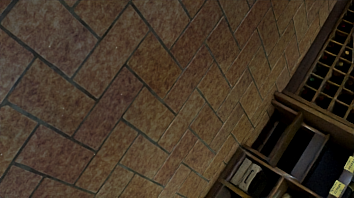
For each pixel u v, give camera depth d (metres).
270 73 2.214
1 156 1.001
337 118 2.260
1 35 0.852
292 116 2.393
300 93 2.497
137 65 1.281
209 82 1.704
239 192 2.204
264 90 2.256
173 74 1.464
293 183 2.105
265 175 2.433
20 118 1.001
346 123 2.221
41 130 1.078
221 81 1.787
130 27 1.176
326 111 2.311
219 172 2.286
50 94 1.048
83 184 1.337
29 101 1.001
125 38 1.181
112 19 1.105
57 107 1.089
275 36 2.042
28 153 1.076
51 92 1.048
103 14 1.070
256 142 2.564
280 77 2.374
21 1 0.854
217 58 1.664
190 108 1.676
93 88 1.170
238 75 1.897
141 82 1.340
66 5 0.962
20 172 1.081
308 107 2.252
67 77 1.073
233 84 1.898
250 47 1.865
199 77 1.619
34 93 1.003
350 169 1.984
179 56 1.443
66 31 0.997
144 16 1.202
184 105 1.627
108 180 1.444
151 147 1.574
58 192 1.251
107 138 1.332
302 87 2.474
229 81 1.850
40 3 0.897
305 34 2.401
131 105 1.352
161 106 1.498
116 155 1.413
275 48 2.112
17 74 0.935
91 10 1.030
